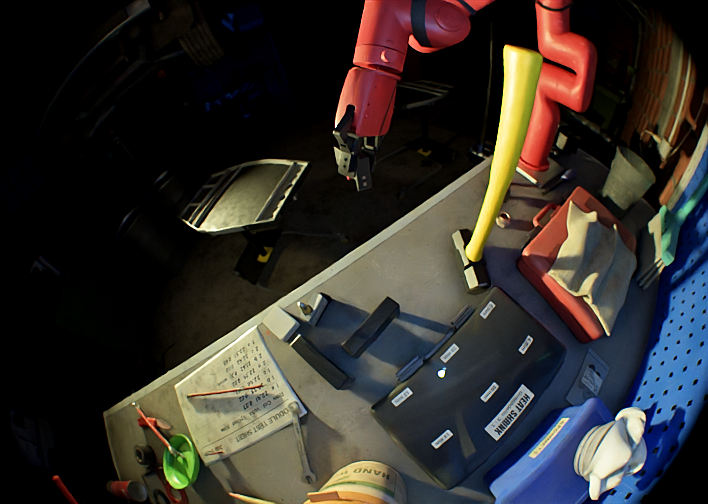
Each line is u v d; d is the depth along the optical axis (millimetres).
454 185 538
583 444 82
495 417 200
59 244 1566
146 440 264
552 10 141
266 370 366
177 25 694
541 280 308
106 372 1293
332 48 6833
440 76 3830
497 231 429
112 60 513
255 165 1210
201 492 196
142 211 1466
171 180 1636
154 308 1694
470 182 533
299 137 2966
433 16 177
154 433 281
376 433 268
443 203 510
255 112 4741
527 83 118
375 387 316
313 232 1675
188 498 177
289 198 902
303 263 1617
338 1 5433
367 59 237
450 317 356
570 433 106
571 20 1424
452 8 161
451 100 2872
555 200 431
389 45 219
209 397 342
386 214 1718
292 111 3897
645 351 132
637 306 198
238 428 298
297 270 1592
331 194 2007
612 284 218
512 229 422
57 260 1540
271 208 912
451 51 5007
